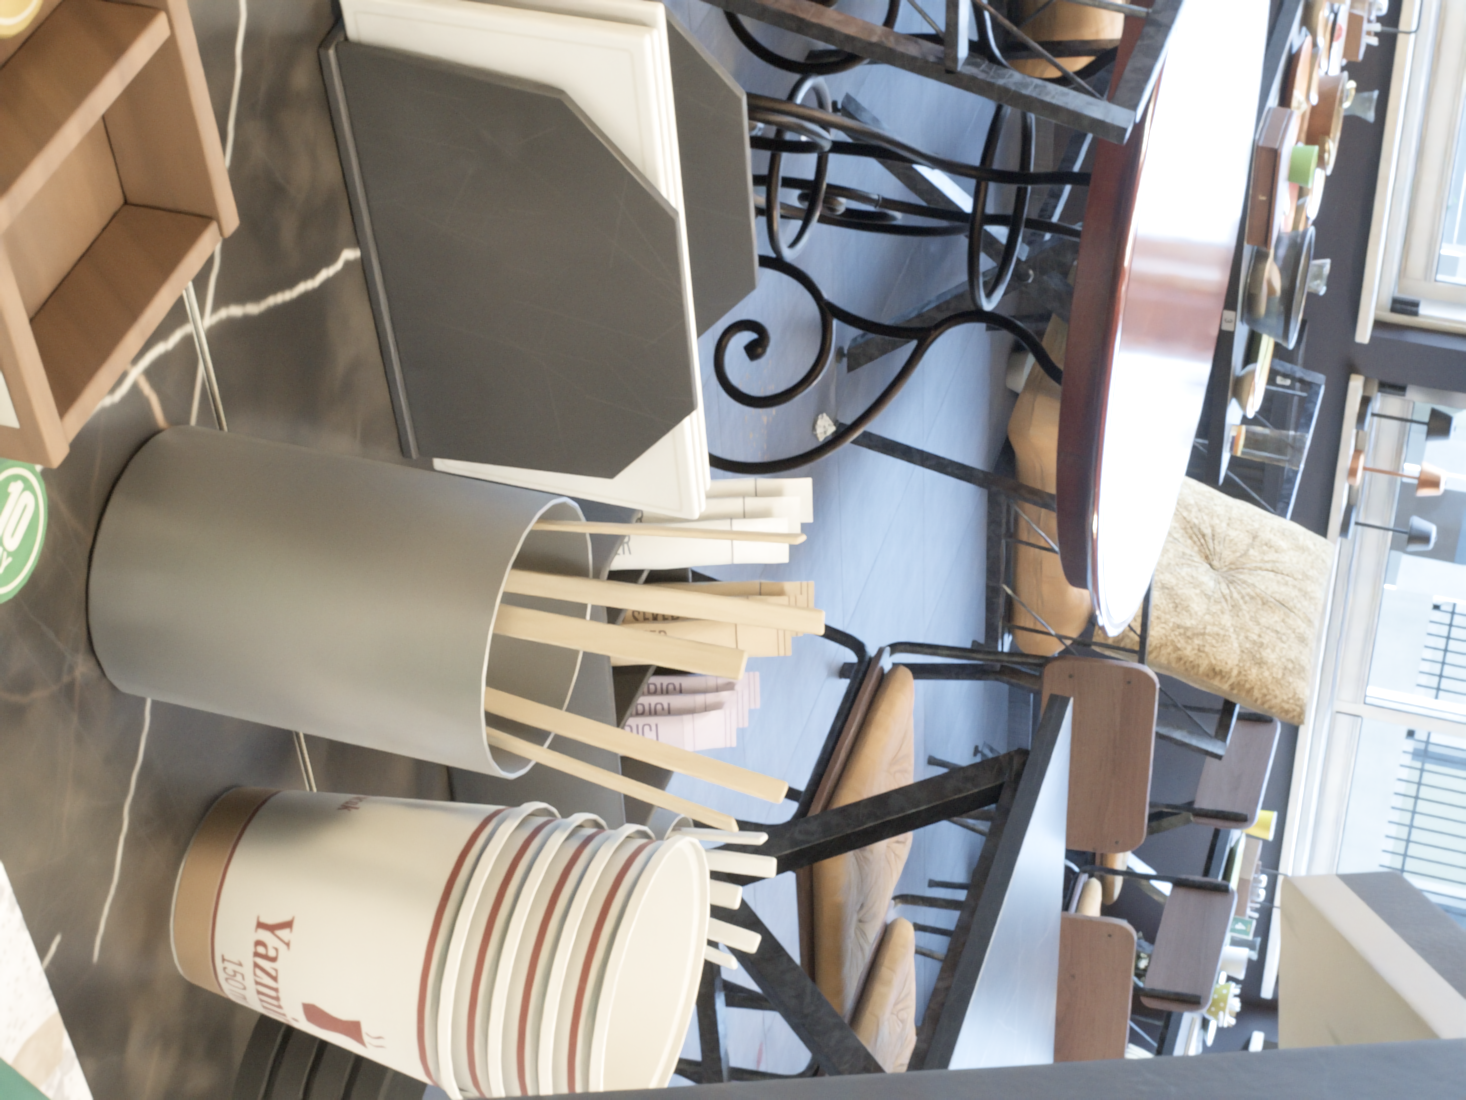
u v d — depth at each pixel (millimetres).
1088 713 3666
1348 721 7395
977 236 3446
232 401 592
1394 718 7270
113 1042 597
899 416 5520
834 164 4630
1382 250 6177
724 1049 3521
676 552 729
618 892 584
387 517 534
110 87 465
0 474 500
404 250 638
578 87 591
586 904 583
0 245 440
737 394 3644
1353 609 7043
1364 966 145
